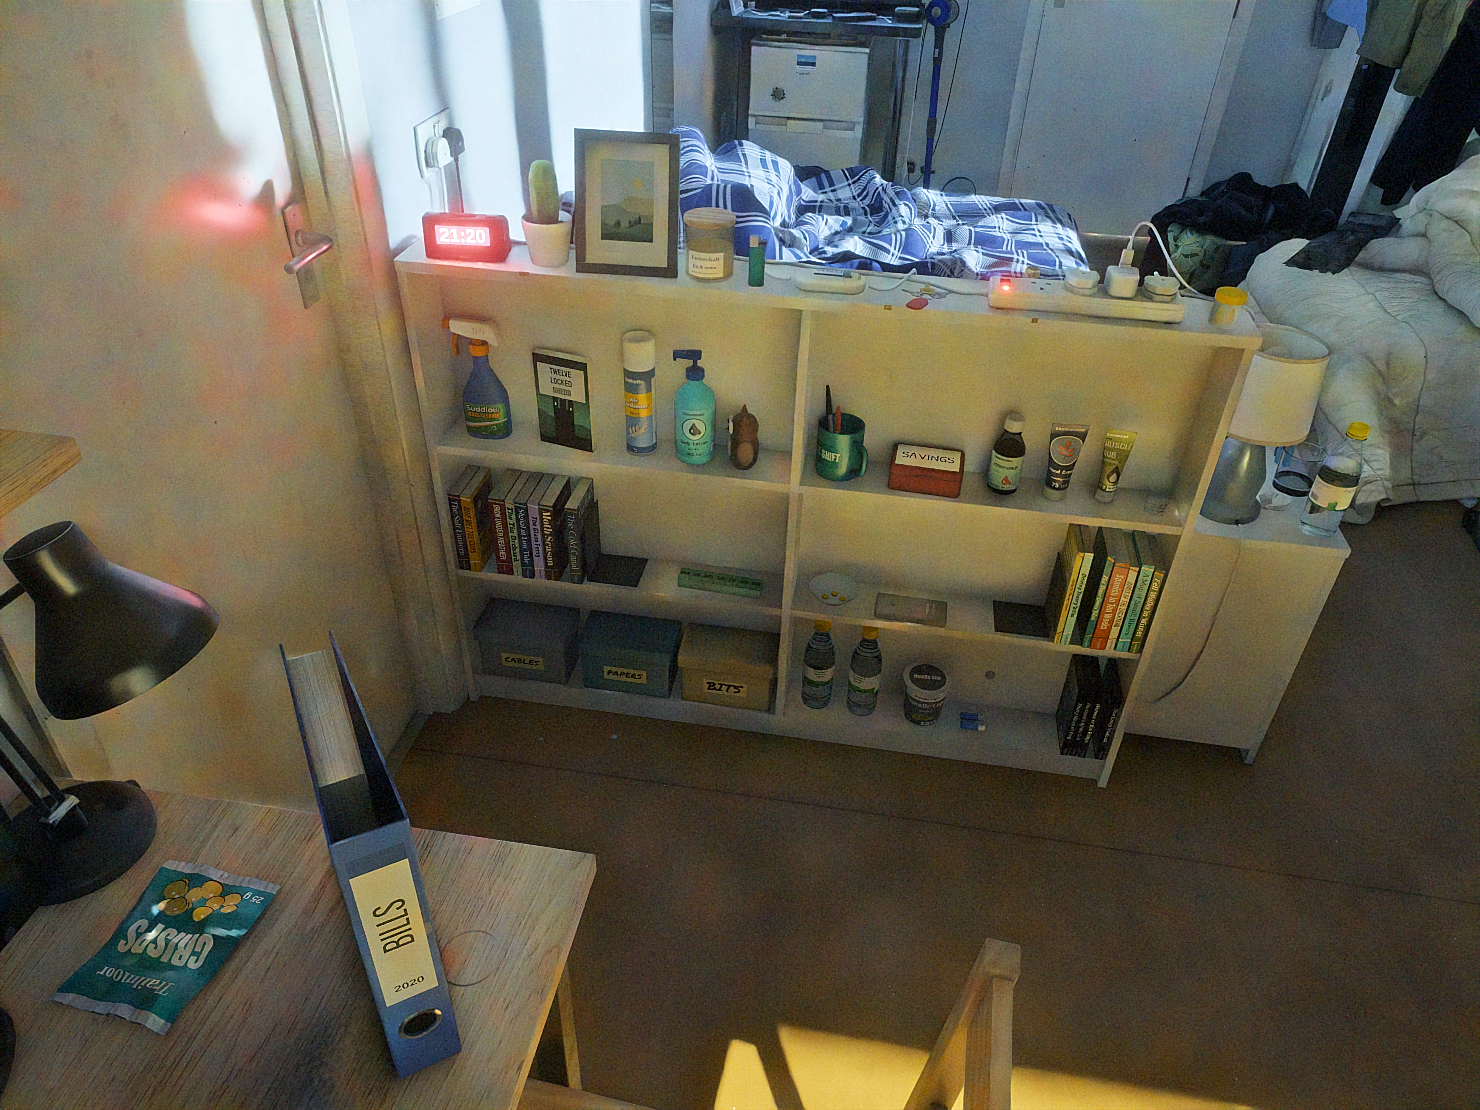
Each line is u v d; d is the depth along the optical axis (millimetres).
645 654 2093
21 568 771
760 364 1811
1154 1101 1597
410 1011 808
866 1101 1580
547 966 933
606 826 1982
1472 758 2211
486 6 1984
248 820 1054
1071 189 4806
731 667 2077
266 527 1579
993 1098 737
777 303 1616
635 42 3037
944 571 2002
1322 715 2300
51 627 786
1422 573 2753
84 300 1179
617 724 2202
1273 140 4562
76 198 1152
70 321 1162
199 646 826
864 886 1892
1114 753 2048
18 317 1094
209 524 1443
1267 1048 1673
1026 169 4786
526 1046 873
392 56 1653
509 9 2094
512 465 2016
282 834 1041
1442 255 3169
